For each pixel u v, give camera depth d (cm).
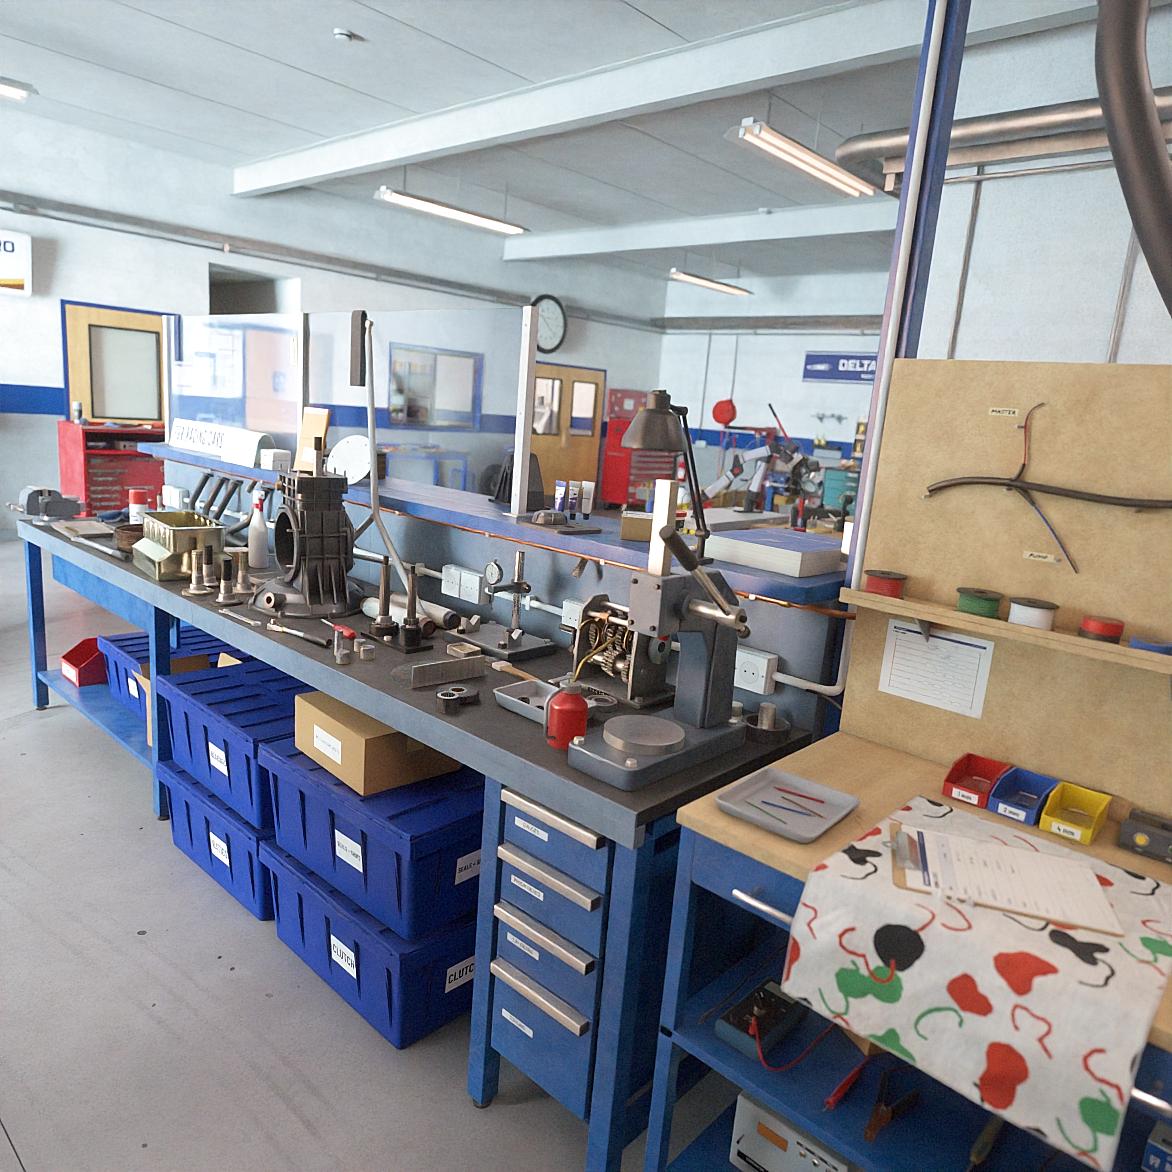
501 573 228.6
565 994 165.3
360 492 279.8
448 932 203.7
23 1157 169.1
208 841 262.8
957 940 110.0
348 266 923.0
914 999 112.8
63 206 722.8
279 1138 177.8
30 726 369.4
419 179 815.9
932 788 155.3
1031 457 150.7
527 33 473.6
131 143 758.9
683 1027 147.4
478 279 1064.4
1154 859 134.8
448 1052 204.8
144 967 225.7
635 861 149.5
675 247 911.8
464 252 1041.1
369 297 959.5
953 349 427.2
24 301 724.0
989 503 156.2
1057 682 151.6
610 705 192.5
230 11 475.6
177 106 652.0
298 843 225.7
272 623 236.3
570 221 949.1
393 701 190.8
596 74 521.4
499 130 581.8
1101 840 140.1
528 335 237.5
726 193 778.1
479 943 182.1
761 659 192.4
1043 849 135.2
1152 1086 96.2
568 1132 184.9
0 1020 203.6
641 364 1322.2
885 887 120.1
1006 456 153.5
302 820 221.3
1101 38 147.1
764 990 153.2
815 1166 149.5
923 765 165.8
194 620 257.8
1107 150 372.4
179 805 275.5
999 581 156.4
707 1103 195.7
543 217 939.6
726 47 461.0
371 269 943.6
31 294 718.5
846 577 184.9
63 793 313.9
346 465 298.2
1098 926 113.8
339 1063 198.8
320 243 905.1
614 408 1293.4
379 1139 179.5
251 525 310.7
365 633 235.4
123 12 488.3
